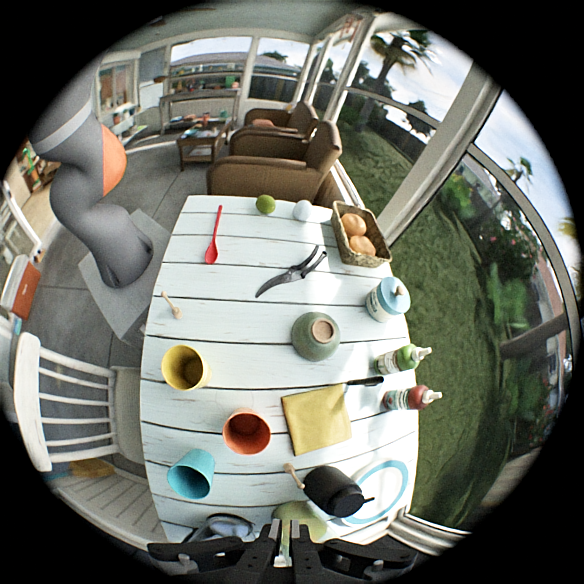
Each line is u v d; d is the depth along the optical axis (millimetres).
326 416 366
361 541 215
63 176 143
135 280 510
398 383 433
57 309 816
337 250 590
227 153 2129
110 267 424
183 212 543
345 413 373
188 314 410
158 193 1560
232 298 450
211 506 215
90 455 208
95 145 151
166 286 426
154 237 598
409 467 288
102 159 196
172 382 260
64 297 882
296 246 561
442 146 312
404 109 425
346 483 215
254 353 405
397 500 234
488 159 188
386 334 493
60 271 943
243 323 430
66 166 138
